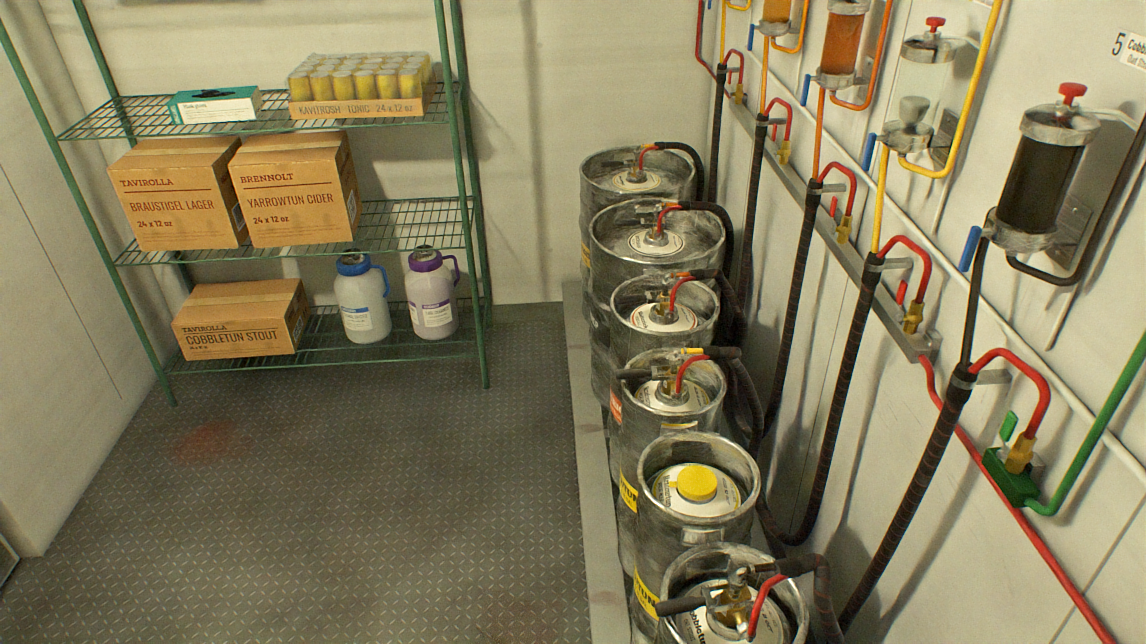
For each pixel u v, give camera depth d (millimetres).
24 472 2090
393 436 2523
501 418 2584
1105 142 780
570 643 1875
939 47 977
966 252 846
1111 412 768
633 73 2494
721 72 2125
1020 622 971
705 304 1852
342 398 2696
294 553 2129
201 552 2141
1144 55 724
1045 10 860
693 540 1282
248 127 2524
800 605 1089
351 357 2901
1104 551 814
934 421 1163
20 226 2128
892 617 1351
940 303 1126
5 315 2050
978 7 989
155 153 2324
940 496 1158
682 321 1779
